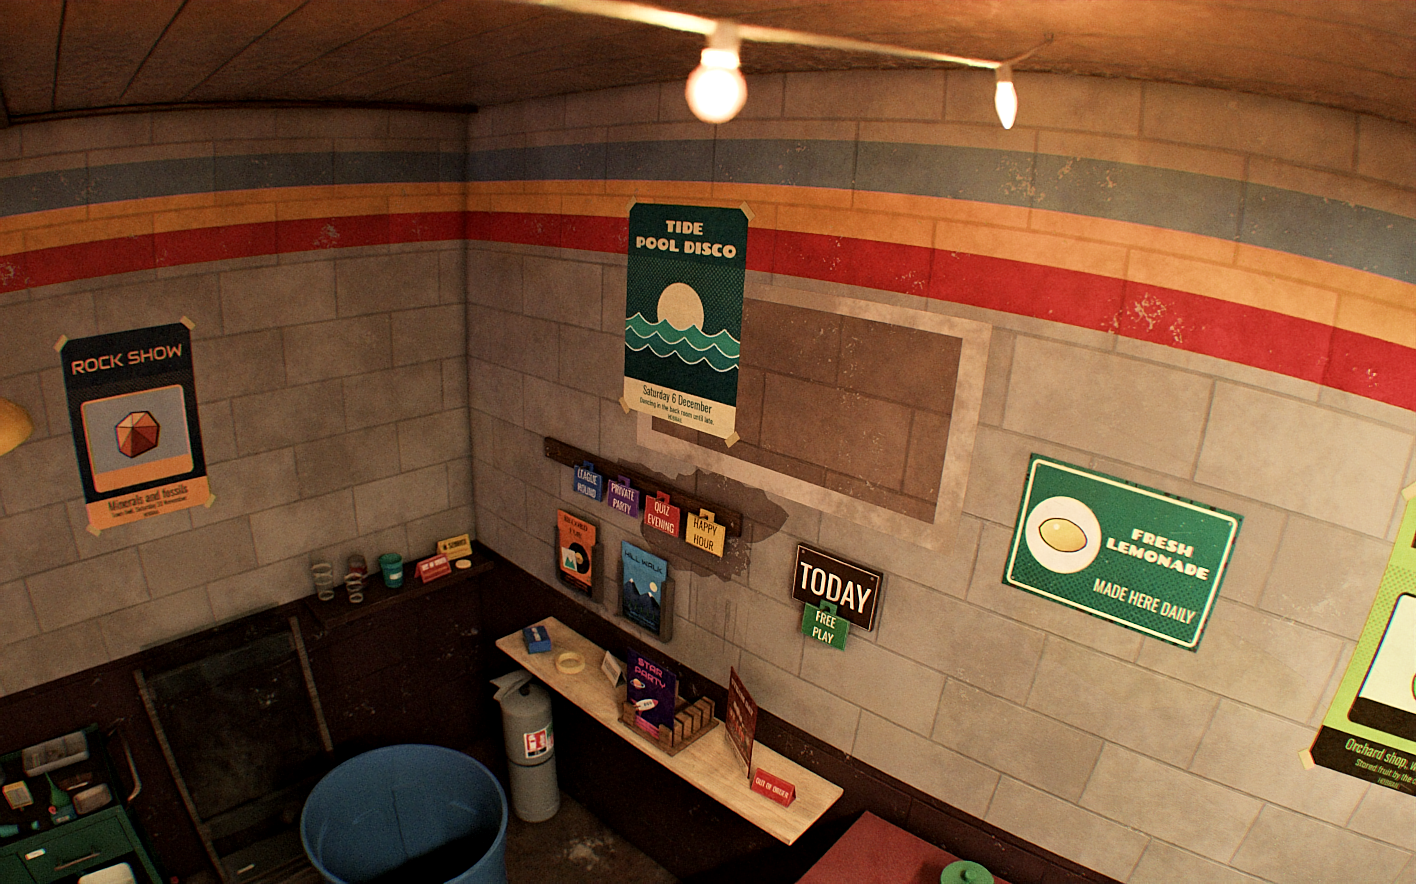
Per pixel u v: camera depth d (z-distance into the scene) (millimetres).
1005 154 1306
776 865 2195
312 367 2278
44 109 1296
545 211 2258
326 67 1440
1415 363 864
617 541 2356
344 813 2029
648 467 2182
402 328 2505
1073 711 1437
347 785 2038
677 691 2271
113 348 1744
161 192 1737
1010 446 1438
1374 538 960
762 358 1818
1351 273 919
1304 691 1079
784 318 1748
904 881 1604
